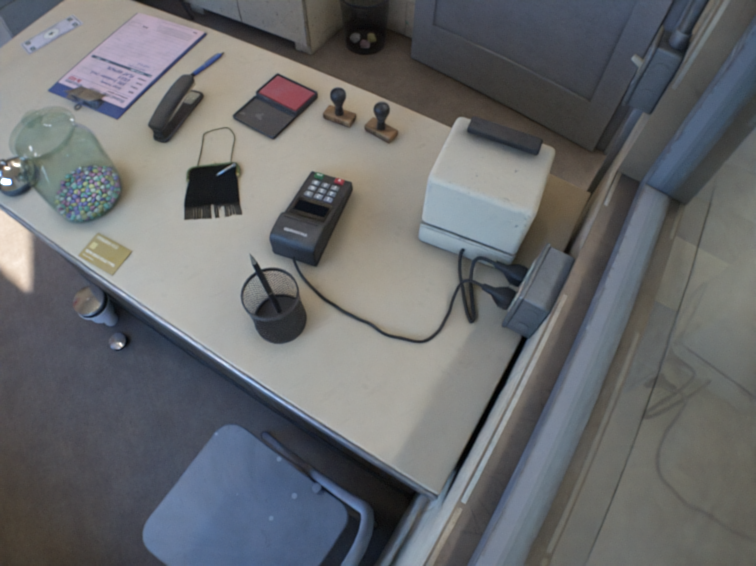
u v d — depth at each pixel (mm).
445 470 664
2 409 1593
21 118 966
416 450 676
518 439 556
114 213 852
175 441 1561
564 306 632
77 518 1443
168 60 1032
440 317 766
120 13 1127
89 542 1413
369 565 1405
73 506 1459
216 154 913
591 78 1865
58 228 838
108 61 1035
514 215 666
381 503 1485
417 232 836
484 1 1907
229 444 1123
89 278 1615
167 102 902
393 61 2382
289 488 1082
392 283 792
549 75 1981
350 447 686
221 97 982
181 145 923
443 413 699
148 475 1511
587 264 661
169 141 928
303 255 776
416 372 726
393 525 1456
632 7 1550
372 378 722
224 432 1136
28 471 1502
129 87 994
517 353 802
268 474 1095
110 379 1651
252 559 1013
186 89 920
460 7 2001
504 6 1868
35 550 1393
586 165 2094
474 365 732
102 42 1071
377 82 2311
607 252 670
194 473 1092
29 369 1661
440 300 779
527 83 2068
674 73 588
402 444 680
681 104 592
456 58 2212
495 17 1933
